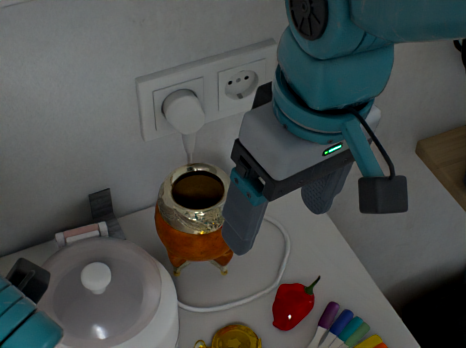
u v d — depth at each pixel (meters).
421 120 1.144
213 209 0.859
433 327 1.351
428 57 1.064
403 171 1.206
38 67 0.830
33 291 0.570
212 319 0.909
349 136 0.587
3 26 0.785
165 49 0.880
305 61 0.567
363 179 0.577
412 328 1.362
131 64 0.875
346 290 0.934
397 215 1.277
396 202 0.568
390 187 0.567
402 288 1.433
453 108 1.156
